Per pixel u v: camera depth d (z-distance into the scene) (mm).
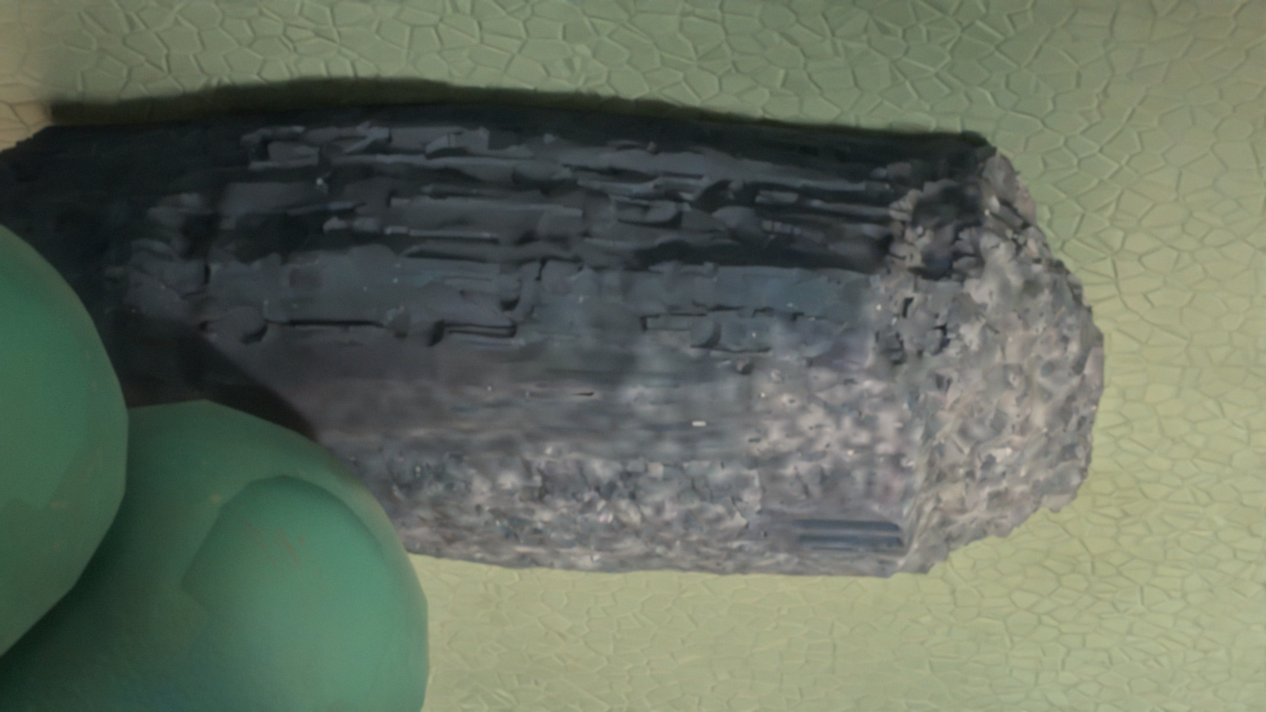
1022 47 177
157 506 163
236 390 177
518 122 184
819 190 178
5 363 149
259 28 182
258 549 162
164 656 161
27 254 156
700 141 183
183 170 183
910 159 181
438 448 179
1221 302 194
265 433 169
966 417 179
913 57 178
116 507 157
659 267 174
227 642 161
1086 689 233
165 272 178
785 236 176
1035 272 178
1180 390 202
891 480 178
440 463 179
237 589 161
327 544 164
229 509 163
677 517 180
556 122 183
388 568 168
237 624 161
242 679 161
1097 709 235
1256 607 221
